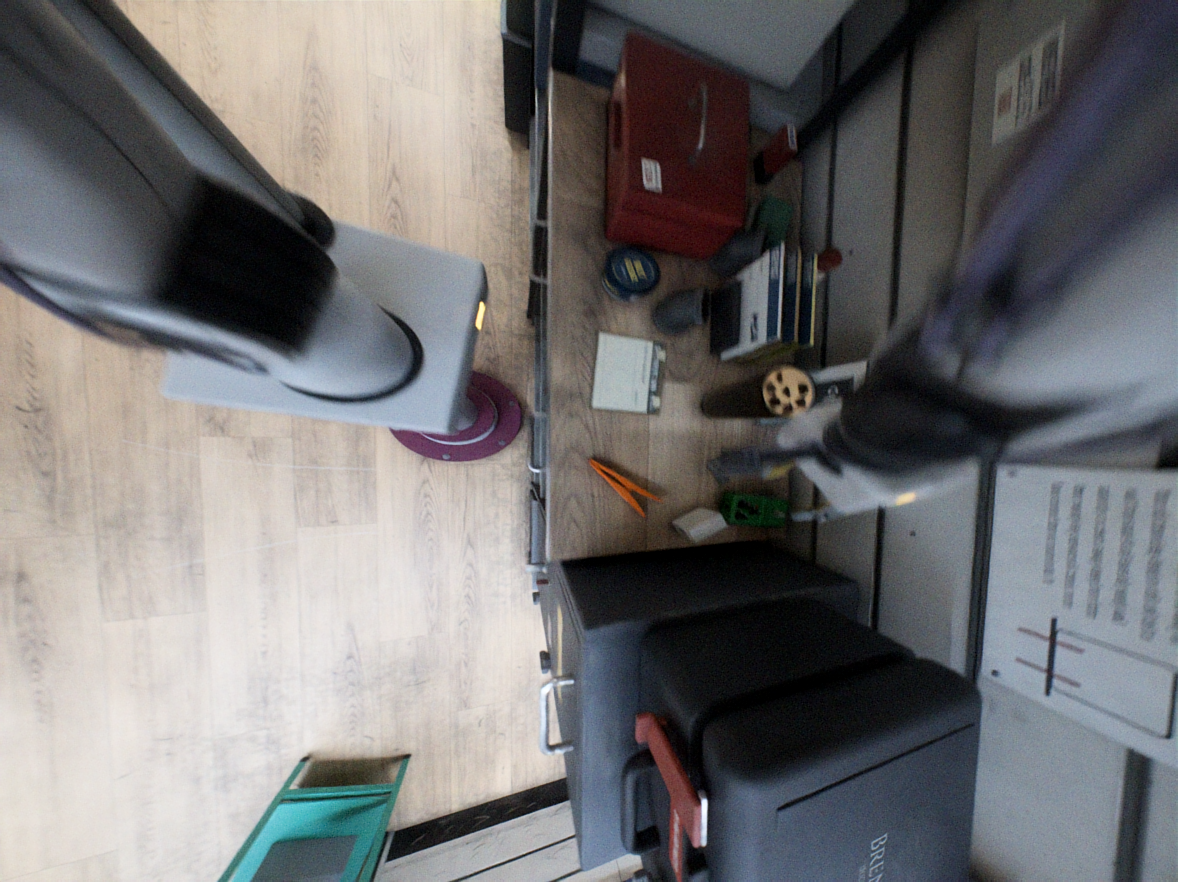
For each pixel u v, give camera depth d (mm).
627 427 473
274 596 1054
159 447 950
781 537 605
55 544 896
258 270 179
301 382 278
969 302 68
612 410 462
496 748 1307
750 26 403
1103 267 52
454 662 1239
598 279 447
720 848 204
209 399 326
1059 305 62
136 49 184
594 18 388
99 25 170
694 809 205
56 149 87
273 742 1075
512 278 1229
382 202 1088
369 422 372
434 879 1069
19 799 901
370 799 1042
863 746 220
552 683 373
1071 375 76
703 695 250
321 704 1111
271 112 988
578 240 436
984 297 66
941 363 101
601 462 463
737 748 207
